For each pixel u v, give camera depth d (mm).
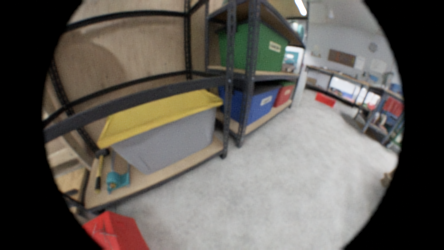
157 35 442
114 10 198
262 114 847
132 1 231
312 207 289
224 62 687
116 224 121
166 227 246
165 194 389
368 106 1296
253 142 769
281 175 503
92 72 274
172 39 512
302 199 346
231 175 528
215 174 531
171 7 387
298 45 936
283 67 808
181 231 246
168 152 392
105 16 175
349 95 1784
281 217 293
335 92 2066
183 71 646
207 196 413
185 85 277
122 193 249
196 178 500
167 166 429
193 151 507
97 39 219
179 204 358
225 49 621
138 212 265
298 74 1059
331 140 714
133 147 267
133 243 109
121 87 417
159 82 597
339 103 1917
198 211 341
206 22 540
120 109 179
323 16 1411
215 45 721
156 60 518
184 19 464
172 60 585
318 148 653
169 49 535
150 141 309
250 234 247
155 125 286
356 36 1062
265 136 829
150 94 221
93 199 155
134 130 241
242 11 433
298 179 458
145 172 346
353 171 364
